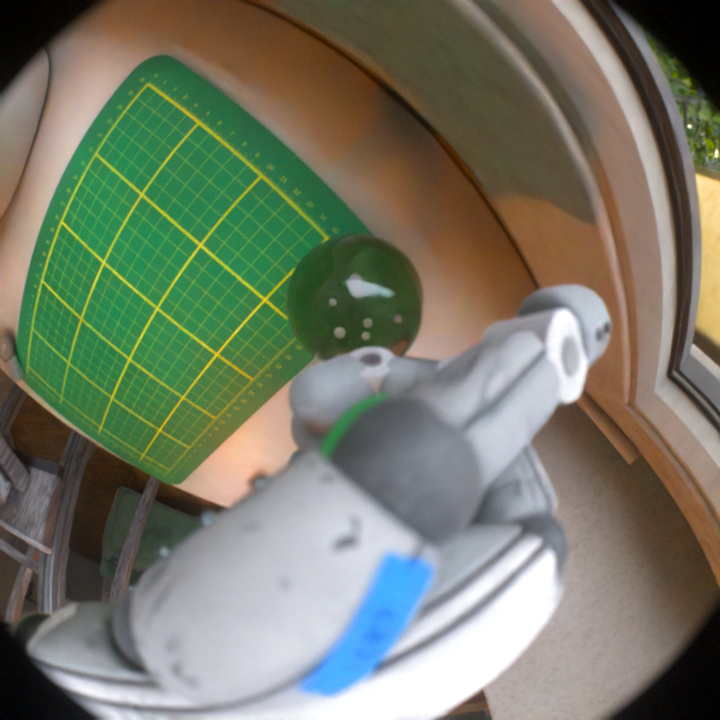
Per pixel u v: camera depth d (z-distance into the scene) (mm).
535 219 87
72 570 2138
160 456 215
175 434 203
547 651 105
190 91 83
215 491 259
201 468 236
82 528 1866
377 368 74
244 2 53
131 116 79
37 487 275
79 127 69
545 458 229
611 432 154
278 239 142
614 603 93
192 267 140
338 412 69
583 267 81
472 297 187
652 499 120
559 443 224
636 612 70
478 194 147
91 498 1526
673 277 55
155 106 82
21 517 208
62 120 58
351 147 124
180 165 107
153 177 106
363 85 103
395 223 151
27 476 270
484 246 167
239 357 177
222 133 103
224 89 90
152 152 97
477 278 179
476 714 1087
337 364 74
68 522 311
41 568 182
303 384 70
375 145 125
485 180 95
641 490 134
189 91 83
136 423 190
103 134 78
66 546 274
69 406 167
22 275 101
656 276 55
